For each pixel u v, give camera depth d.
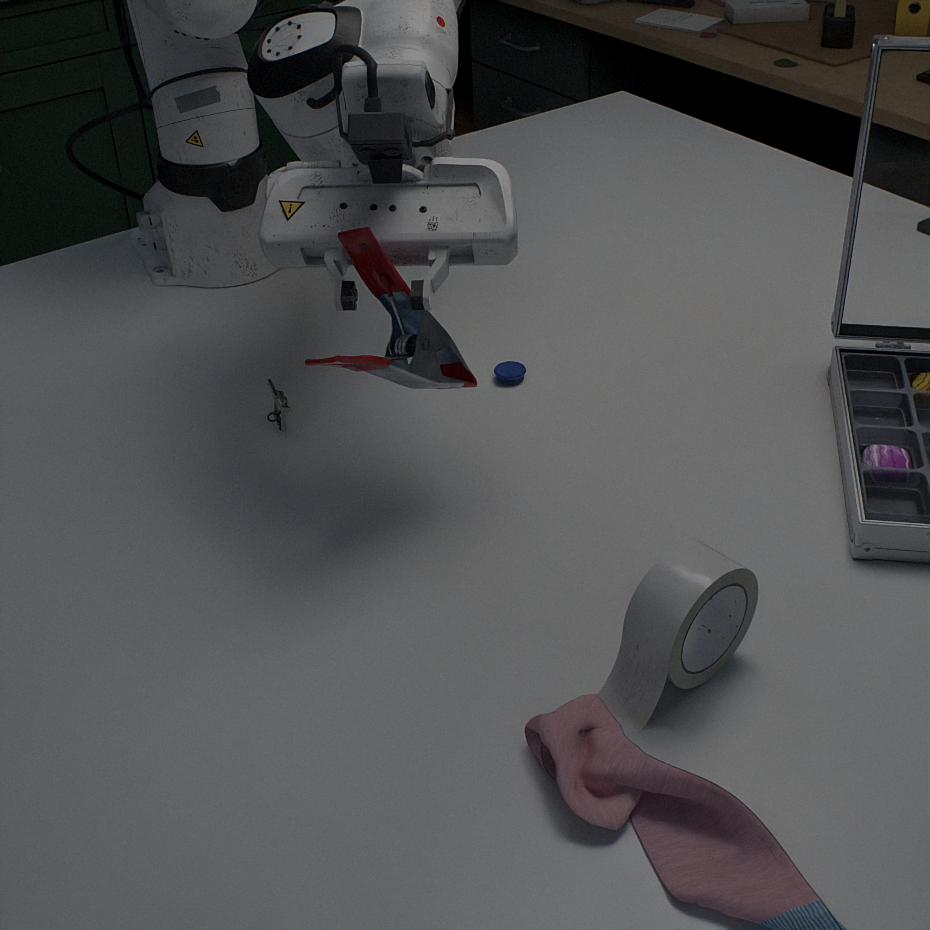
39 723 0.873
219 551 1.026
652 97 2.857
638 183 1.628
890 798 0.794
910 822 0.778
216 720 0.870
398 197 0.972
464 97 3.683
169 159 1.364
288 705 0.880
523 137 1.779
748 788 0.805
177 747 0.851
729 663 0.899
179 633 0.945
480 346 1.289
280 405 1.149
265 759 0.840
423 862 0.767
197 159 1.349
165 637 0.942
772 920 0.711
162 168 1.377
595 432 1.151
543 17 2.745
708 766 0.821
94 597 0.983
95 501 1.089
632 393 1.204
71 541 1.043
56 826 0.798
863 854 0.759
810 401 1.182
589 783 0.804
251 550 1.025
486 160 0.966
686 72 2.885
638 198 1.588
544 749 0.821
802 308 1.334
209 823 0.797
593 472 1.099
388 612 0.957
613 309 1.346
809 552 0.999
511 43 2.814
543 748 0.822
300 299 1.390
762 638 0.919
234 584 0.991
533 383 1.226
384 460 1.126
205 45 1.336
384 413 1.190
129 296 1.411
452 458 1.124
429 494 1.081
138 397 1.230
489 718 0.864
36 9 2.455
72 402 1.227
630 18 2.543
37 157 2.600
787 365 1.238
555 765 0.790
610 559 1.000
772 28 2.439
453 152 1.740
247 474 1.115
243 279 1.421
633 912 0.732
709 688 0.880
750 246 1.463
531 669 0.901
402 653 0.920
